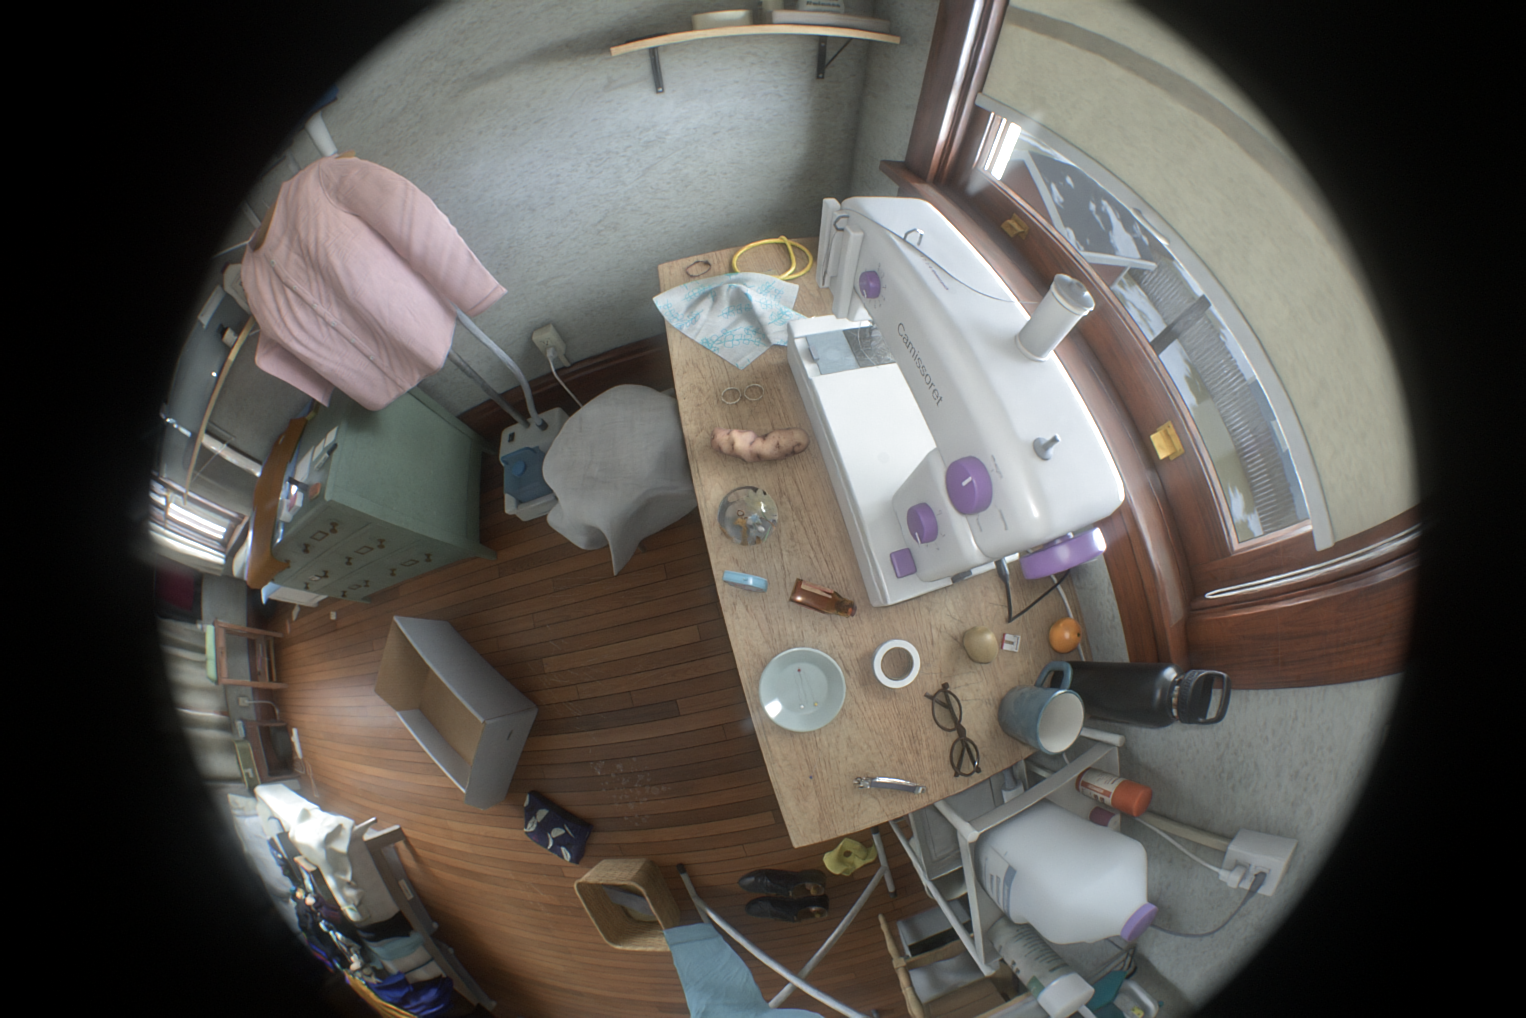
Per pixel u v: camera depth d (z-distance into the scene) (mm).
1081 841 243
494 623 1148
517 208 533
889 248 245
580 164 503
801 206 805
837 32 233
